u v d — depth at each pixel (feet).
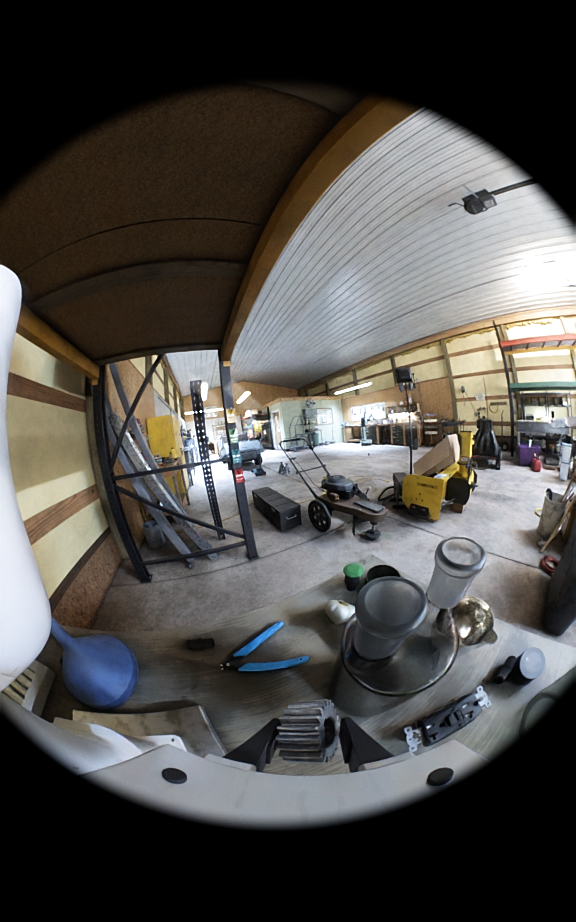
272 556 4.939
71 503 2.789
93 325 1.736
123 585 3.353
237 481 4.506
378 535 4.684
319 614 0.761
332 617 0.663
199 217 0.775
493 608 1.059
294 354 26.830
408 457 14.166
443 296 8.432
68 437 3.011
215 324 3.042
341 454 20.451
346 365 28.788
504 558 1.841
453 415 14.924
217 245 1.235
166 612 2.799
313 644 0.580
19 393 1.209
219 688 0.353
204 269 1.545
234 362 27.057
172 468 4.025
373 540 4.810
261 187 0.522
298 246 7.022
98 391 3.080
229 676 0.422
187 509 9.190
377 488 8.821
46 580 1.199
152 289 1.640
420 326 13.916
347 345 22.124
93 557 3.031
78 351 2.040
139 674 0.312
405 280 8.738
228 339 3.161
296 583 3.752
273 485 12.130
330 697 0.288
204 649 0.561
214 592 3.588
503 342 5.853
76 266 0.590
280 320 17.356
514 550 1.771
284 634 0.663
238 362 27.650
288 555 4.901
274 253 1.250
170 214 0.620
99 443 3.207
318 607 0.812
